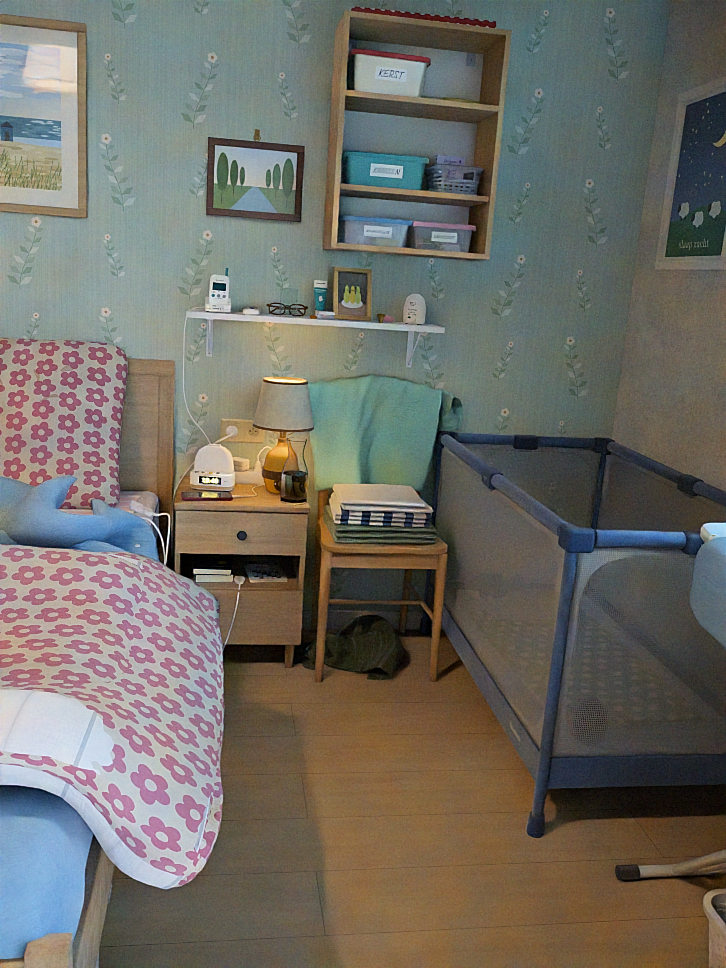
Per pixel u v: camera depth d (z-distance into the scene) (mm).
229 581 2802
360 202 2882
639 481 2923
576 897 1876
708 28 2648
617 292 3089
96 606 1705
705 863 1826
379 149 2851
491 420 3131
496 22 2817
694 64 2722
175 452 2991
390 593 3232
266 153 2800
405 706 2670
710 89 2587
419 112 2757
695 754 2105
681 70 2800
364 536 2709
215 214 2811
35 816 1148
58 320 2834
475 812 2155
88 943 1208
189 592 2033
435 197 2699
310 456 3064
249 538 2704
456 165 2693
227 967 1621
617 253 3055
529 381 3118
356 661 2913
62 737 1165
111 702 1364
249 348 2945
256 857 1932
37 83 2654
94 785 1141
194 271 2860
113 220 2787
